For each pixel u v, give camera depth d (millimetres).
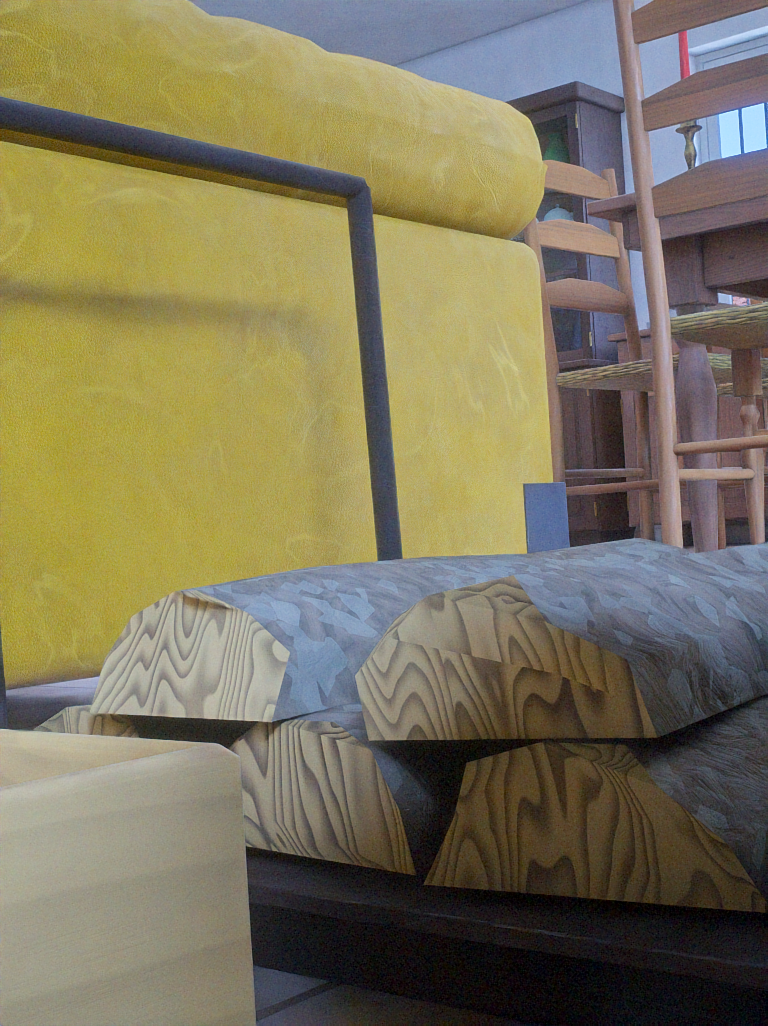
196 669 471
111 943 256
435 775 435
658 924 365
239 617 466
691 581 456
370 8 6493
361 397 948
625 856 374
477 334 1050
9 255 744
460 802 400
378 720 423
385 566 543
